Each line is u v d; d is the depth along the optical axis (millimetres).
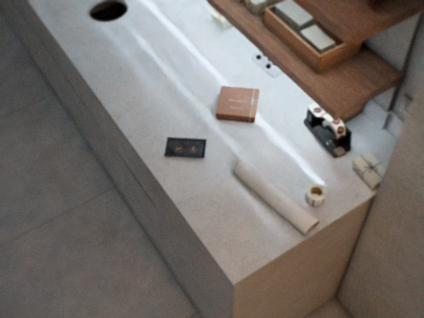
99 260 2799
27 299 2674
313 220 1809
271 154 2040
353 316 2564
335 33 1572
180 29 2508
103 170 3160
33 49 3441
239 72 2321
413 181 1702
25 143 3301
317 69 1860
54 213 2983
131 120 2163
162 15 2576
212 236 1828
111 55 2408
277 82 2278
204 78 2303
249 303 1972
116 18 2855
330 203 1899
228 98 2171
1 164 3205
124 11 2831
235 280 1727
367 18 1563
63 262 2796
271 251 1788
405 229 1861
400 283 2053
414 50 1802
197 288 2340
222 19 2543
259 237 1821
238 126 2131
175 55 2398
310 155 2033
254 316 2117
